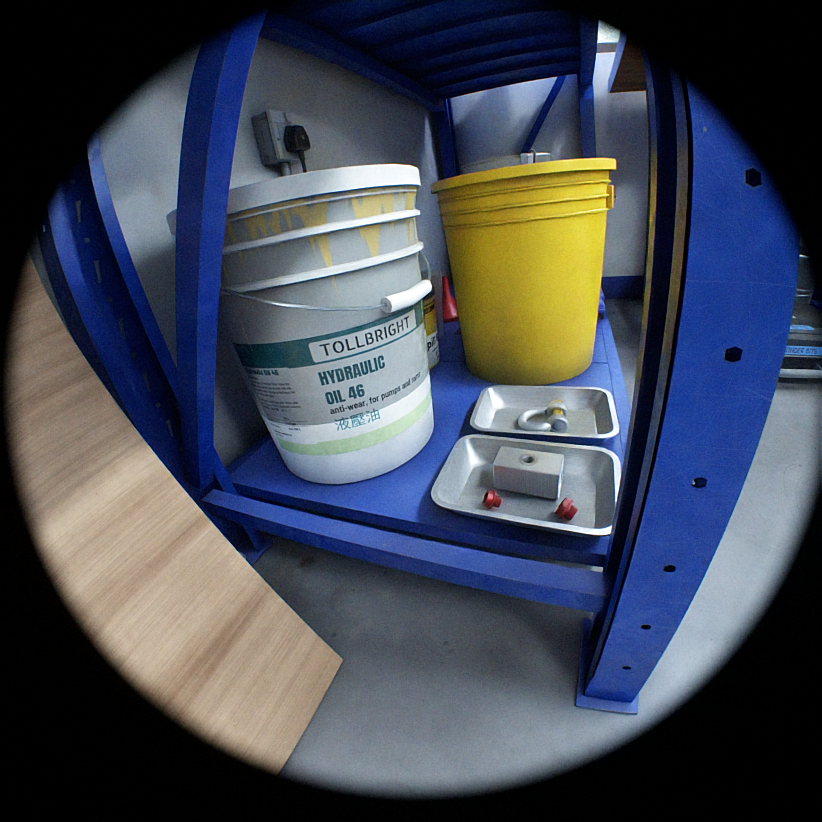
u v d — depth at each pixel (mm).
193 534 321
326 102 772
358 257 361
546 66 1033
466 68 1046
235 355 433
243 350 407
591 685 310
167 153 457
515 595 323
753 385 146
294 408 427
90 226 363
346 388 415
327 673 378
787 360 728
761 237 119
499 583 322
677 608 224
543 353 616
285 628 360
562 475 422
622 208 1354
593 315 624
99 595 241
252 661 321
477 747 303
